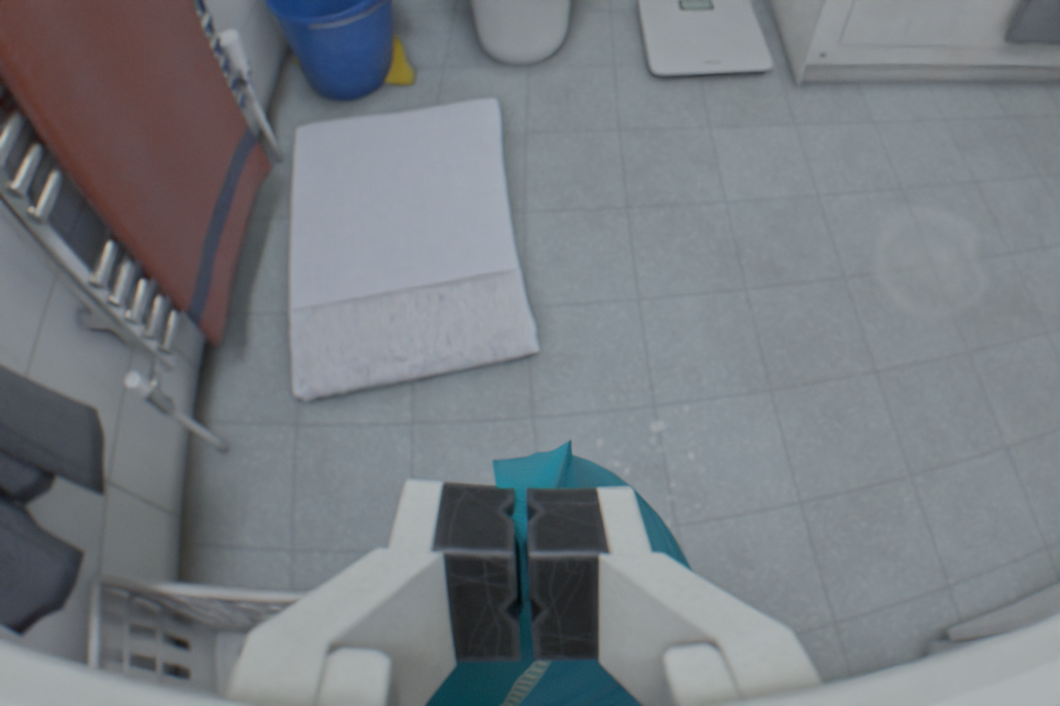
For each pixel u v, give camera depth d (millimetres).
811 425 1064
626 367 1047
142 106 571
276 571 630
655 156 1373
